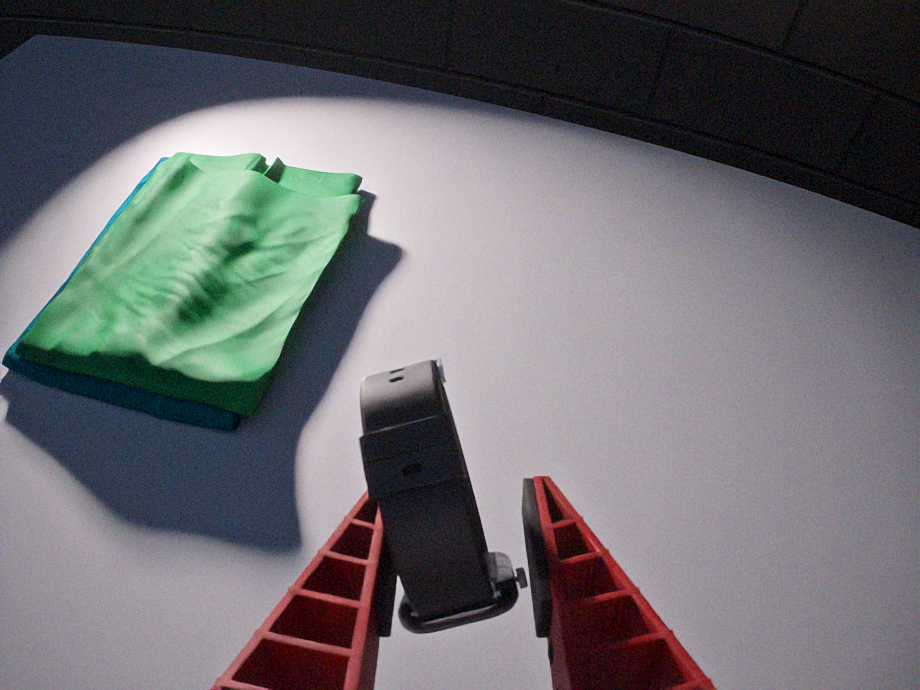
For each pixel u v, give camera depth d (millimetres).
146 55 876
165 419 498
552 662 91
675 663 80
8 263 592
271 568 435
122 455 477
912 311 669
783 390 577
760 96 1106
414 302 604
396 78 1296
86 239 622
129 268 578
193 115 776
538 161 766
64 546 424
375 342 570
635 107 1203
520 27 1145
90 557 422
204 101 798
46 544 423
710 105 1152
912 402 582
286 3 1219
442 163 745
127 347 486
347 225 623
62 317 523
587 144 801
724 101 1137
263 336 540
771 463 525
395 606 427
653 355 589
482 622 426
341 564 99
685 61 1103
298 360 551
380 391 102
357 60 1285
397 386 102
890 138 1074
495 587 99
